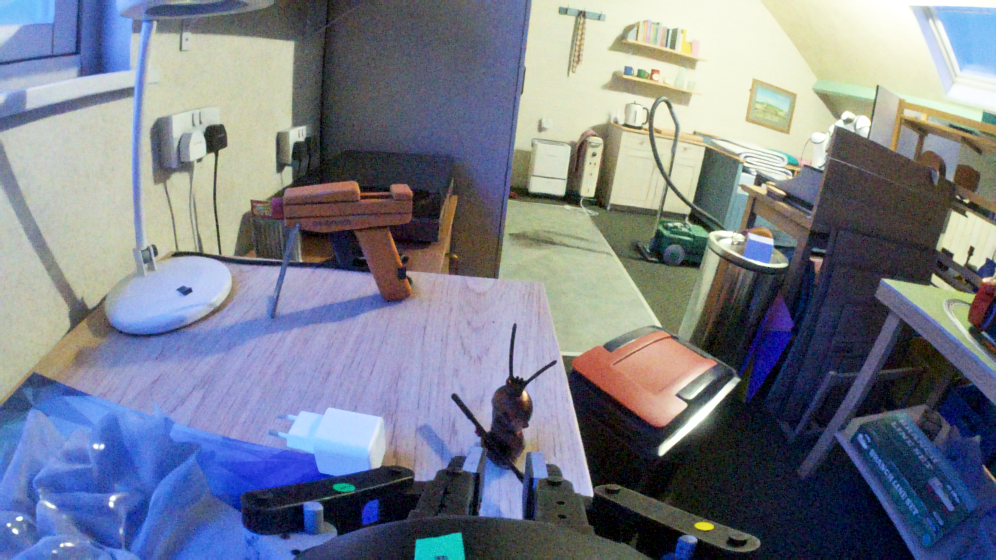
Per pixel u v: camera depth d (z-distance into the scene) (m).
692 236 2.631
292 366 0.366
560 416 0.354
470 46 1.185
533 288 0.565
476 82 1.236
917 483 0.679
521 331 0.469
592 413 0.777
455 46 1.184
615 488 0.120
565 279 2.322
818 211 1.178
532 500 0.131
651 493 1.043
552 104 3.685
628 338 0.911
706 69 3.518
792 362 1.307
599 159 3.465
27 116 0.247
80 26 0.333
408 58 1.194
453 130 1.300
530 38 3.415
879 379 1.166
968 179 1.070
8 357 0.248
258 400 0.319
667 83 3.453
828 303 1.206
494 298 0.529
